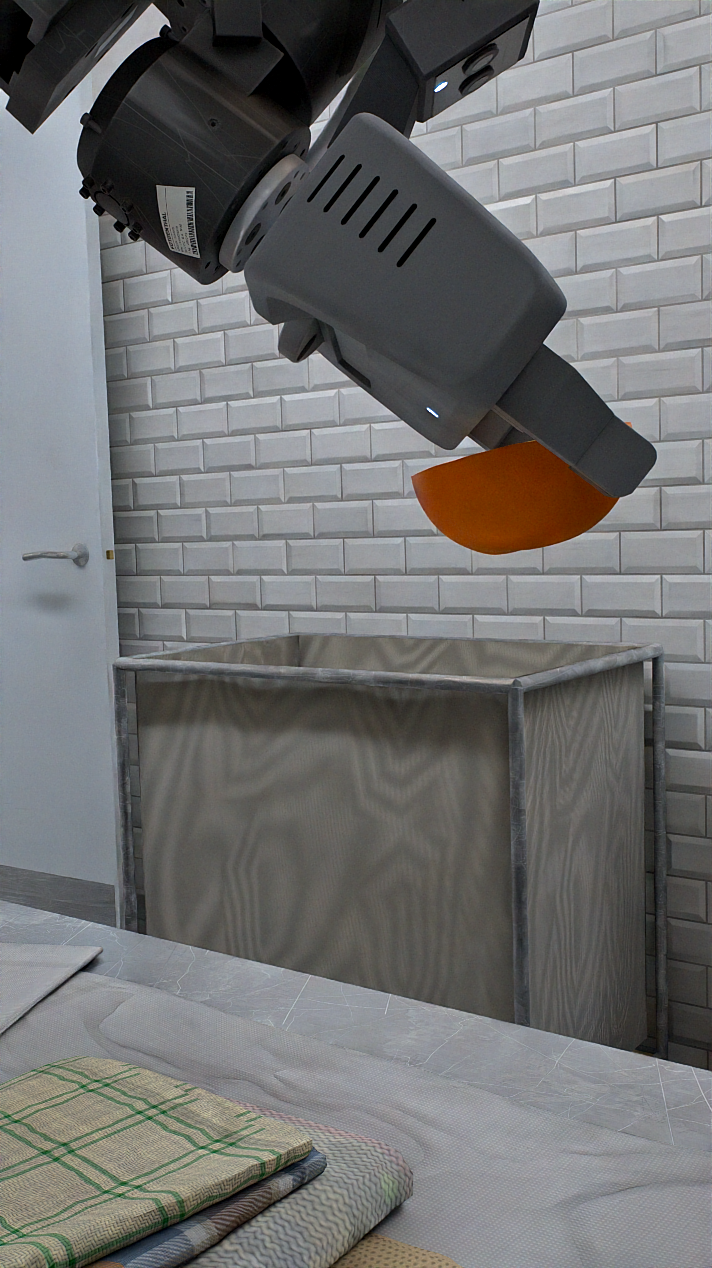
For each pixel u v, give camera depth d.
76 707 2.725
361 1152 0.348
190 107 0.362
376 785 1.845
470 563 2.321
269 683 1.957
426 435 0.474
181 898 2.111
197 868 2.082
